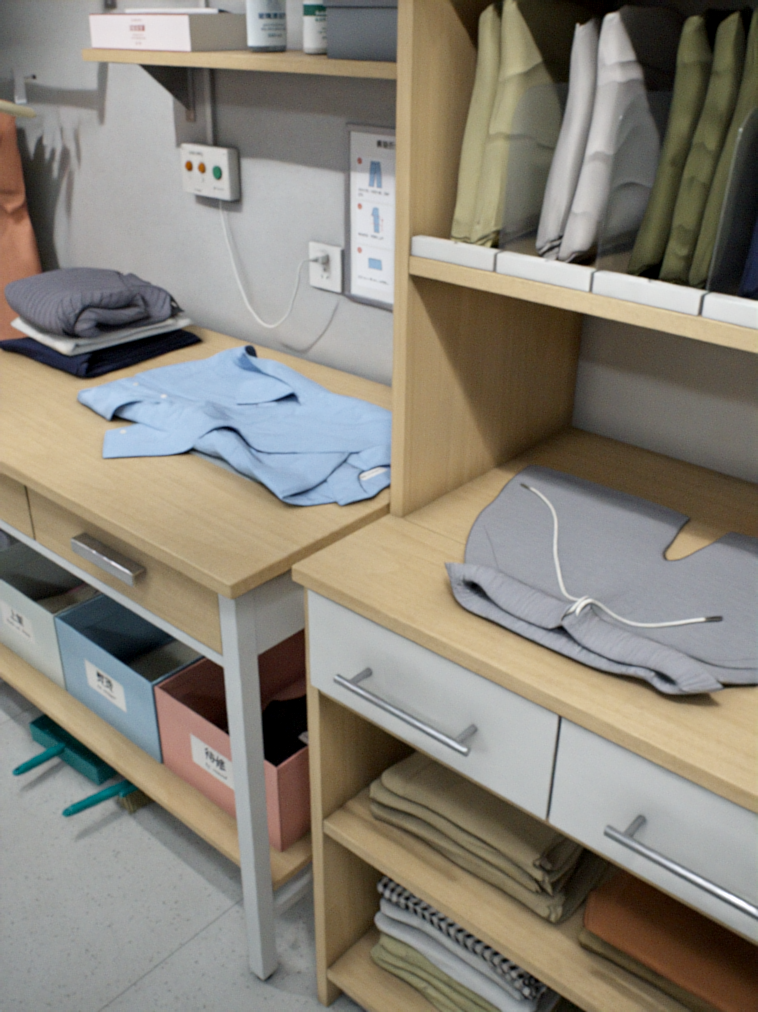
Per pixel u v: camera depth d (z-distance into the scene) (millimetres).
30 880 1879
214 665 1869
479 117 1135
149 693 1789
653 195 1025
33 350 1991
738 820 913
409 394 1277
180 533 1371
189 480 1521
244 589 1277
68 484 1505
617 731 971
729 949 1117
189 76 1977
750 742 947
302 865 1657
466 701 1112
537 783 1080
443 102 1147
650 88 1085
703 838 948
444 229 1224
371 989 1566
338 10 1442
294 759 1611
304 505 1449
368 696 1161
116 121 2192
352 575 1219
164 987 1676
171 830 2002
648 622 1117
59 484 1505
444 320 1284
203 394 1824
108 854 1942
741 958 1105
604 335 1546
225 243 2086
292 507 1443
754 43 899
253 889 1576
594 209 1085
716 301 954
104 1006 1642
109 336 1960
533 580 1196
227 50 1730
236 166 1970
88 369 1928
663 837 983
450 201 1215
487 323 1361
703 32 946
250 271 2064
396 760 1554
